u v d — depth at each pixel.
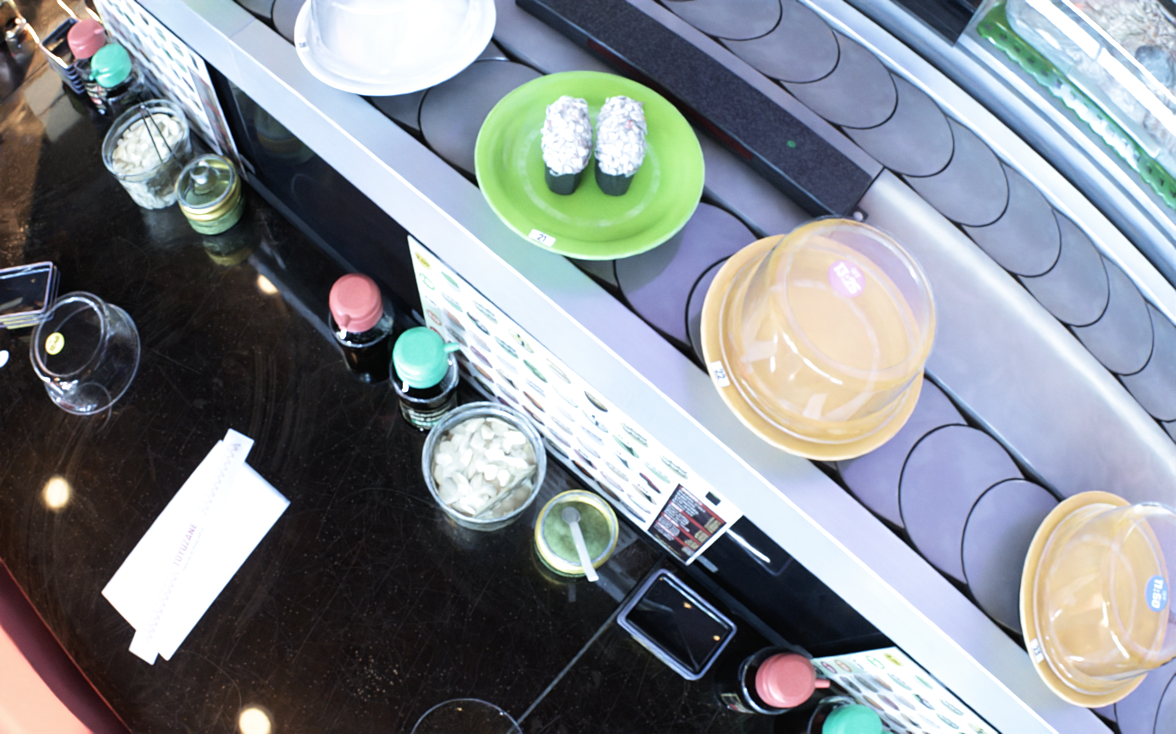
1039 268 0.582
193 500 0.774
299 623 0.744
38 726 0.613
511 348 0.674
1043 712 0.453
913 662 0.566
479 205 0.544
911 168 0.600
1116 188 0.593
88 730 0.680
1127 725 0.455
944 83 0.636
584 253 0.508
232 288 0.860
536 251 0.536
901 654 0.568
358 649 0.742
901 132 0.613
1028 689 0.459
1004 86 0.615
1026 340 0.552
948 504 0.505
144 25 0.759
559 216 0.529
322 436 0.813
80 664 0.697
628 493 0.741
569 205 0.532
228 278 0.863
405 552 0.781
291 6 0.603
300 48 0.549
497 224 0.540
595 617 0.776
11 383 0.792
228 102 0.774
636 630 0.734
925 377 0.543
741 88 0.577
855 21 0.650
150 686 0.701
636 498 0.736
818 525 0.489
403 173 0.548
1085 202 0.610
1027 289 0.574
